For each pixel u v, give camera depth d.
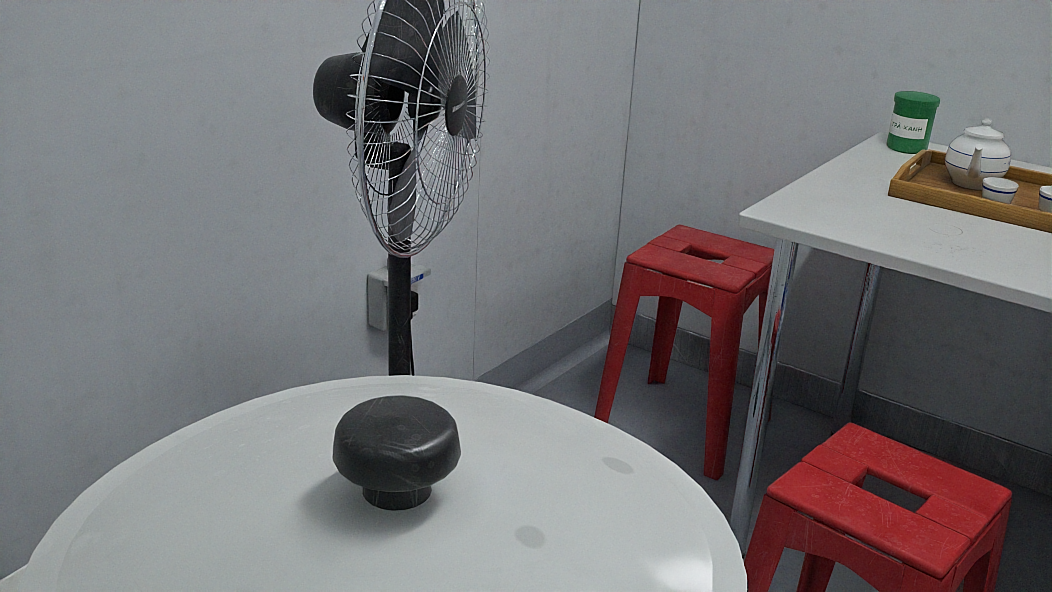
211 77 1.601
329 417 0.409
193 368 1.741
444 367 2.344
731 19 2.446
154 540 0.342
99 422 1.617
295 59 1.727
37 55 1.366
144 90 1.512
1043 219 1.765
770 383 1.916
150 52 1.502
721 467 2.345
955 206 1.840
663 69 2.594
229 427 0.419
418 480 0.332
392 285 1.482
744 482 2.010
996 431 2.382
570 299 2.728
